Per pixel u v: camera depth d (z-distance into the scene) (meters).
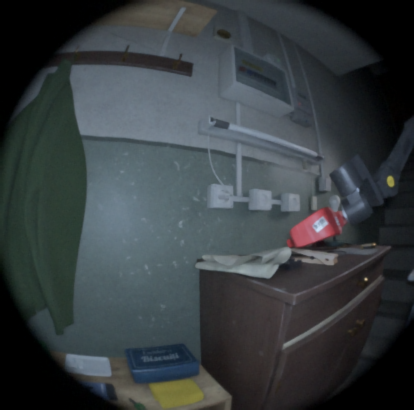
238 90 0.644
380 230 1.496
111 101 0.515
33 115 0.309
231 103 0.725
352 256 0.543
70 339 0.399
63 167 0.435
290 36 1.004
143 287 0.545
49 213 0.394
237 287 0.442
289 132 0.872
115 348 0.472
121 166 0.535
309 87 1.028
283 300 0.307
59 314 0.359
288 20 0.831
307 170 0.915
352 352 0.504
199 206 0.645
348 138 1.221
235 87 0.626
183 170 0.625
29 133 0.311
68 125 0.429
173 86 0.615
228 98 0.703
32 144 0.318
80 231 0.468
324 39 0.927
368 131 1.555
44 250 0.340
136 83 0.552
